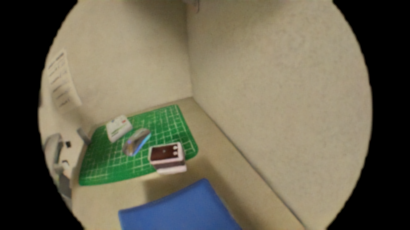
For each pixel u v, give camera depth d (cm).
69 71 15.8
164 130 31.9
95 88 28.1
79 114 26.6
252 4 10.0
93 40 18.4
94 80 26.4
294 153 11.8
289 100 11.4
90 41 17.6
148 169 20.5
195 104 46.0
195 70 40.7
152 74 39.6
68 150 24.7
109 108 35.8
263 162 19.0
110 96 33.8
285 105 12.2
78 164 15.1
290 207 11.6
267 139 16.9
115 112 38.4
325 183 5.9
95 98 29.7
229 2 13.4
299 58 8.3
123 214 6.9
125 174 18.3
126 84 35.6
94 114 32.1
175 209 9.2
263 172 19.4
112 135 26.2
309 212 6.6
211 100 35.0
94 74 25.3
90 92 27.2
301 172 10.5
